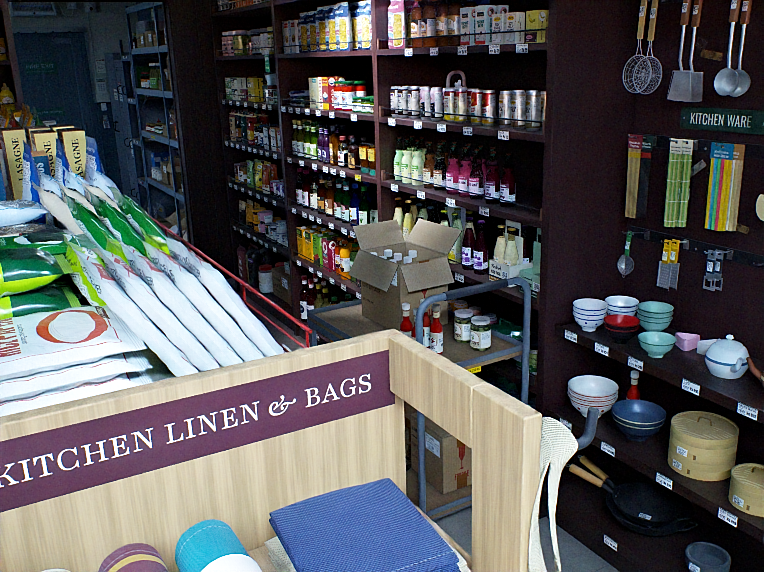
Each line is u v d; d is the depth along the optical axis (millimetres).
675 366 2397
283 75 4555
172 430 675
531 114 2693
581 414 2819
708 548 2481
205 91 5595
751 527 2127
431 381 701
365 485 755
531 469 601
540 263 2713
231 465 713
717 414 2481
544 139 2582
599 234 2766
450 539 752
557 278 2719
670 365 2406
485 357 2689
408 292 2865
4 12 4502
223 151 5733
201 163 5713
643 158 2636
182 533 706
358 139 4604
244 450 716
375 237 3169
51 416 621
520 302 2857
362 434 778
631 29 2598
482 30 2852
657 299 2755
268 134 4976
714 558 2473
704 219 2519
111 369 755
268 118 5318
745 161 2351
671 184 2475
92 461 646
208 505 712
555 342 2794
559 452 634
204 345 814
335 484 777
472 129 2934
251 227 5663
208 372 689
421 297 2969
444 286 3017
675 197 2485
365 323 3109
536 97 2674
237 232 5923
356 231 3139
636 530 2622
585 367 2906
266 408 715
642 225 2757
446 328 3023
